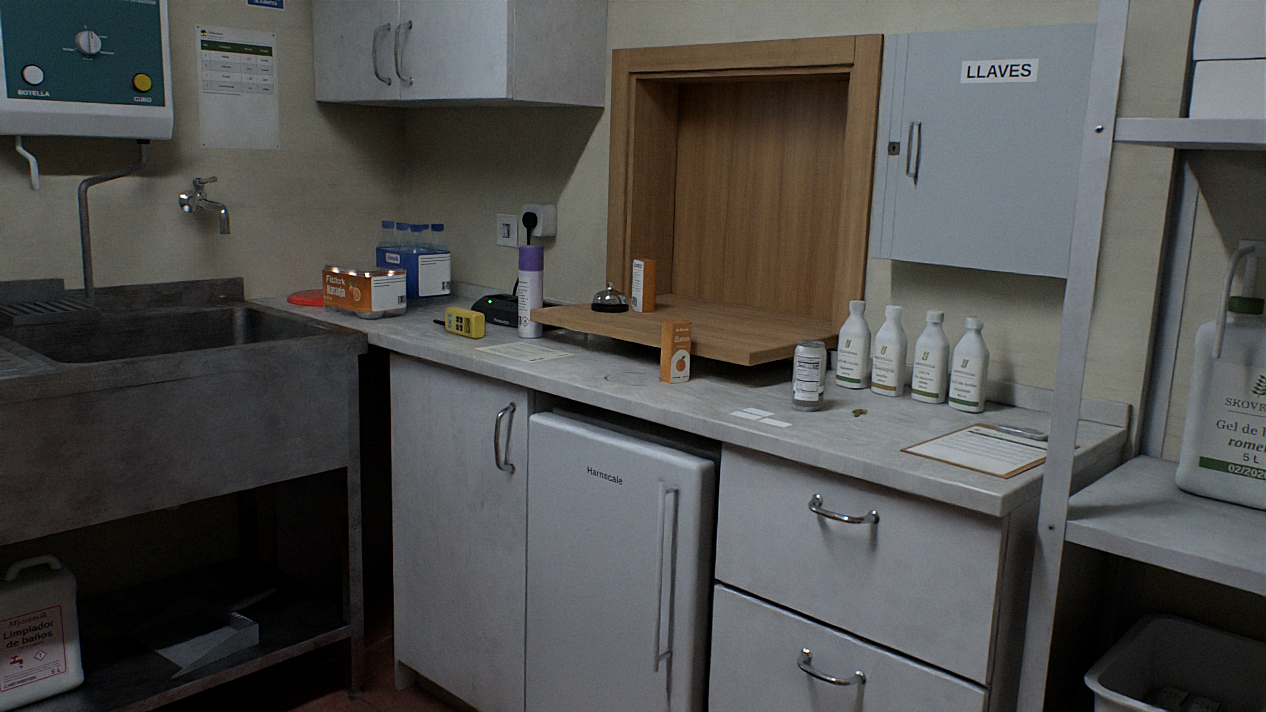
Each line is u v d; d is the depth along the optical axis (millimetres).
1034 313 1739
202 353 1977
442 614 2249
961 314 1831
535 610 1981
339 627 2346
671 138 2418
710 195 2391
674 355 1838
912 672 1444
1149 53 1568
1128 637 1521
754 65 2056
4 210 2210
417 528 2276
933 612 1409
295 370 2136
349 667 2390
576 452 1843
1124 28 1202
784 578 1581
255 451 2097
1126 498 1420
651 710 1789
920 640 1428
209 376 1999
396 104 2676
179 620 2346
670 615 1728
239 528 2713
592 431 1824
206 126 2503
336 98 2610
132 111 2250
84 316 2141
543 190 2556
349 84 2562
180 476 1988
